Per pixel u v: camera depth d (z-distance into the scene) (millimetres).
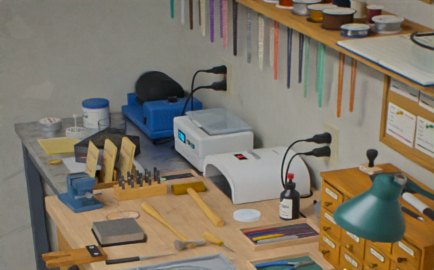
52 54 3160
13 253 3463
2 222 3392
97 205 2478
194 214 2447
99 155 2861
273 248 2268
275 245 2265
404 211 1921
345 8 1981
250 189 2486
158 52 3265
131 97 3268
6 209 3373
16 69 3148
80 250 2243
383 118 2169
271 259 2198
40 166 2947
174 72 3316
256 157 2534
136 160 2915
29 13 3074
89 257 2211
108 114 3172
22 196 3368
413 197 1952
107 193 2575
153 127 3040
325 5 2033
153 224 2398
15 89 3179
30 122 3238
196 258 2205
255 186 2487
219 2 2819
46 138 3098
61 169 2861
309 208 2468
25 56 3136
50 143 3052
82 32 3155
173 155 2947
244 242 2301
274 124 2753
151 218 2430
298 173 2518
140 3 3166
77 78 3224
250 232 2331
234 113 3009
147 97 3090
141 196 2539
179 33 3255
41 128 3160
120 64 3245
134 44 3226
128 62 3250
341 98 2223
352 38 1897
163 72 3197
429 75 1634
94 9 3130
